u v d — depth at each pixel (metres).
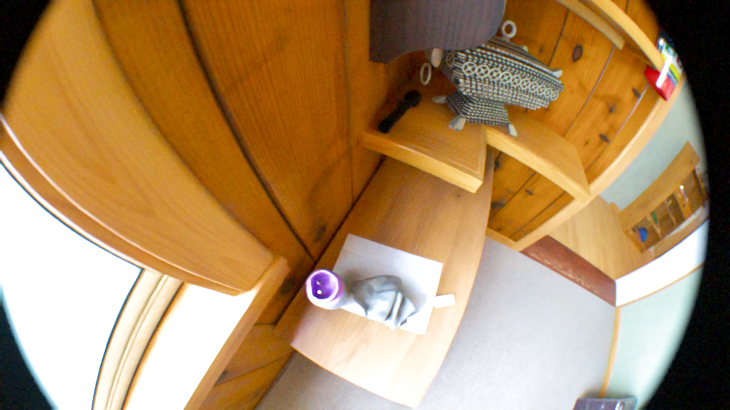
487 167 0.583
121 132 0.052
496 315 0.749
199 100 0.099
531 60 0.215
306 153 0.245
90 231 0.051
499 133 0.380
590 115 0.276
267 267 0.240
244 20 0.090
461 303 0.375
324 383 0.649
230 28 0.086
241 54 0.107
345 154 0.354
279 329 0.363
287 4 0.108
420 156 0.345
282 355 0.568
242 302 0.216
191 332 0.186
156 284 0.186
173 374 0.145
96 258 0.097
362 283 0.367
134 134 0.060
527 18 0.234
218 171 0.141
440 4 0.148
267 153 0.184
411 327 0.358
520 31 0.278
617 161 0.253
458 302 0.377
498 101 0.320
